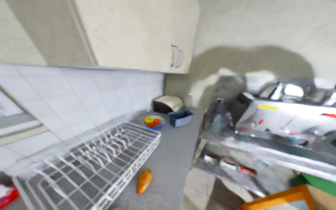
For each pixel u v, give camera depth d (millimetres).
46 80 324
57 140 401
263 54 704
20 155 323
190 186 929
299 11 551
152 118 717
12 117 368
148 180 336
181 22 498
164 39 407
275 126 614
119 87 597
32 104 313
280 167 1005
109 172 382
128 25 244
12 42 256
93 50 194
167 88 1224
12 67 263
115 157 451
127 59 272
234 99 948
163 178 369
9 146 298
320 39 571
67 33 197
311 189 417
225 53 793
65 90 375
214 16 705
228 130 783
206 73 936
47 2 175
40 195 304
